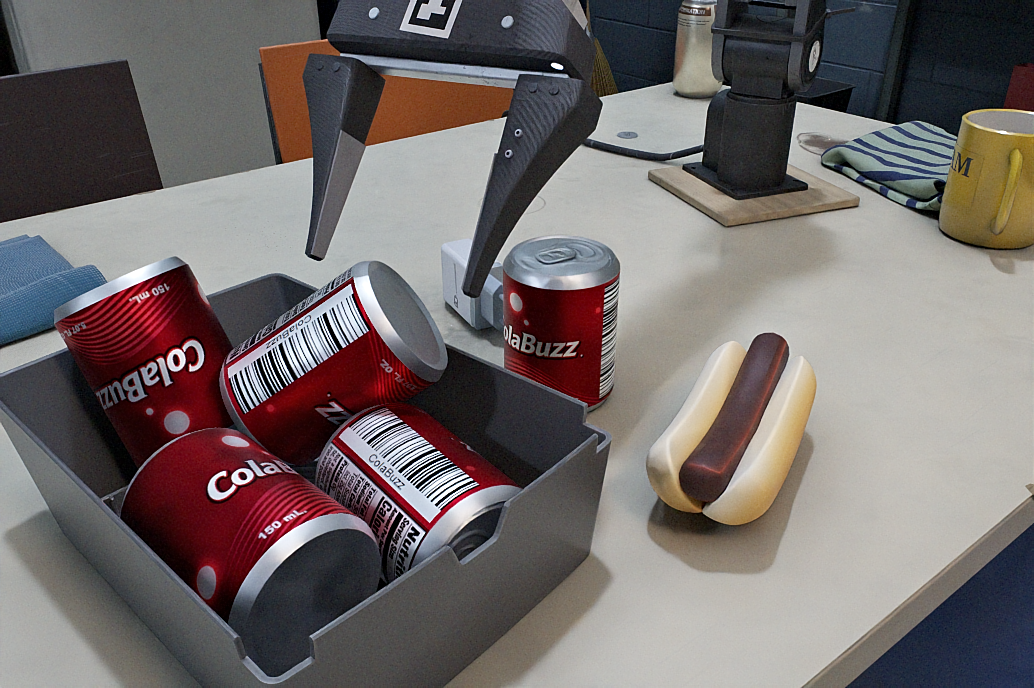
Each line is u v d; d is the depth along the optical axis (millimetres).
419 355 403
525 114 384
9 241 745
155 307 408
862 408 528
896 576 406
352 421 395
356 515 370
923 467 477
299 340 397
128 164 1157
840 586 401
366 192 865
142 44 2062
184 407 412
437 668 343
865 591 398
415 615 316
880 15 2758
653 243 750
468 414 449
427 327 436
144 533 338
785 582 403
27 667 363
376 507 361
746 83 795
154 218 806
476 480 355
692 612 387
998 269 701
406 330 407
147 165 1174
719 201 811
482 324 613
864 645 380
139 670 361
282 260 722
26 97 1065
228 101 2234
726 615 386
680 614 386
